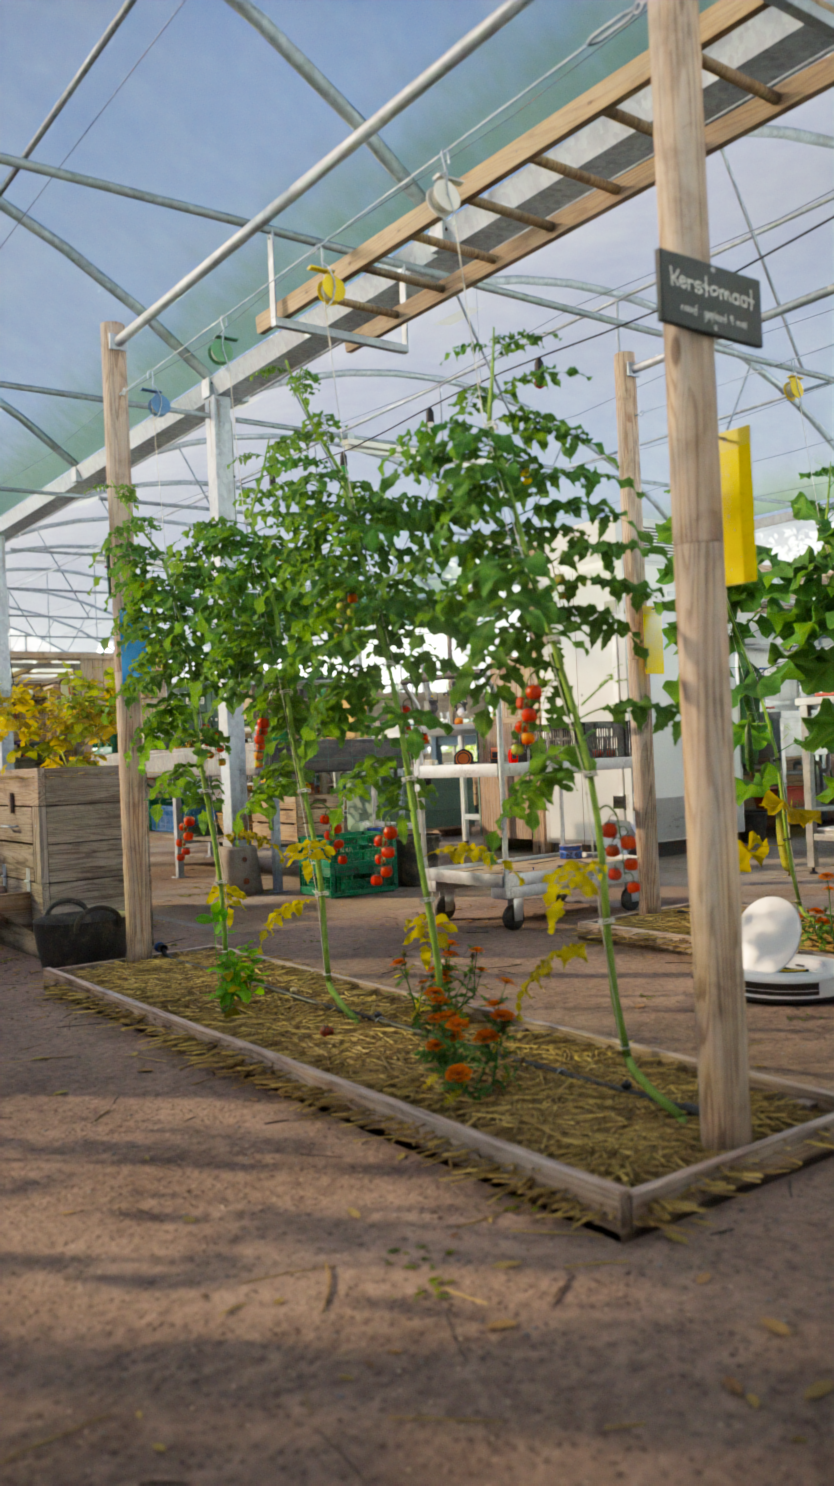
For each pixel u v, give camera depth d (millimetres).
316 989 3087
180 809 3382
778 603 3851
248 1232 1663
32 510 8363
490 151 3980
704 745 1762
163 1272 1544
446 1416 1179
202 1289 1490
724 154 5326
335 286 2672
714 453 1769
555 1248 1564
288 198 2770
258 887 5902
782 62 3217
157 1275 1536
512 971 3527
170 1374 1285
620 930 3887
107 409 3688
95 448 7287
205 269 3146
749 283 1815
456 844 8457
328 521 2496
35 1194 1850
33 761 15247
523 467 2265
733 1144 1754
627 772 6629
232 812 5875
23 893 4193
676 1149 1757
